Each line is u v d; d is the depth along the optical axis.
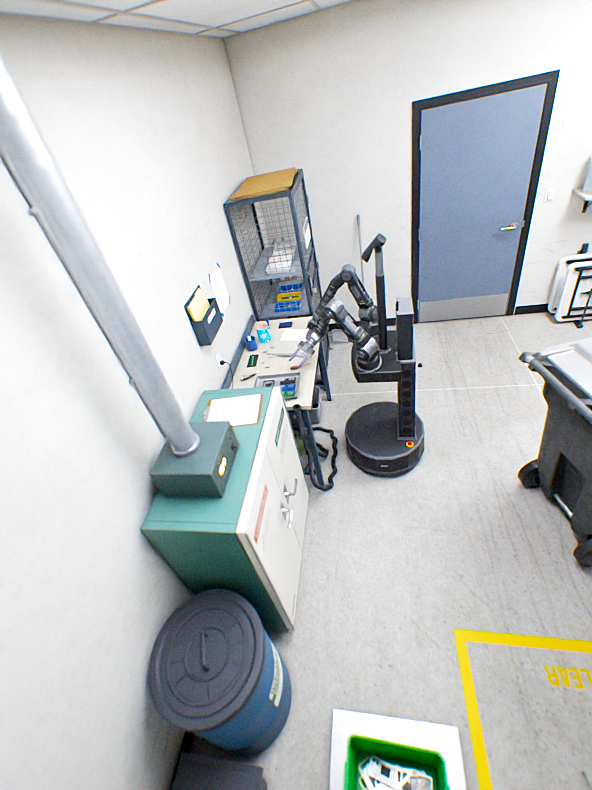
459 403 3.286
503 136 3.120
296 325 3.076
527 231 3.548
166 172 2.023
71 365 1.319
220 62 2.904
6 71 0.878
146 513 1.678
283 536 2.035
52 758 1.156
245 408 2.046
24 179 0.975
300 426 2.375
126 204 1.673
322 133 3.302
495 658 1.930
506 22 2.711
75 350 1.340
